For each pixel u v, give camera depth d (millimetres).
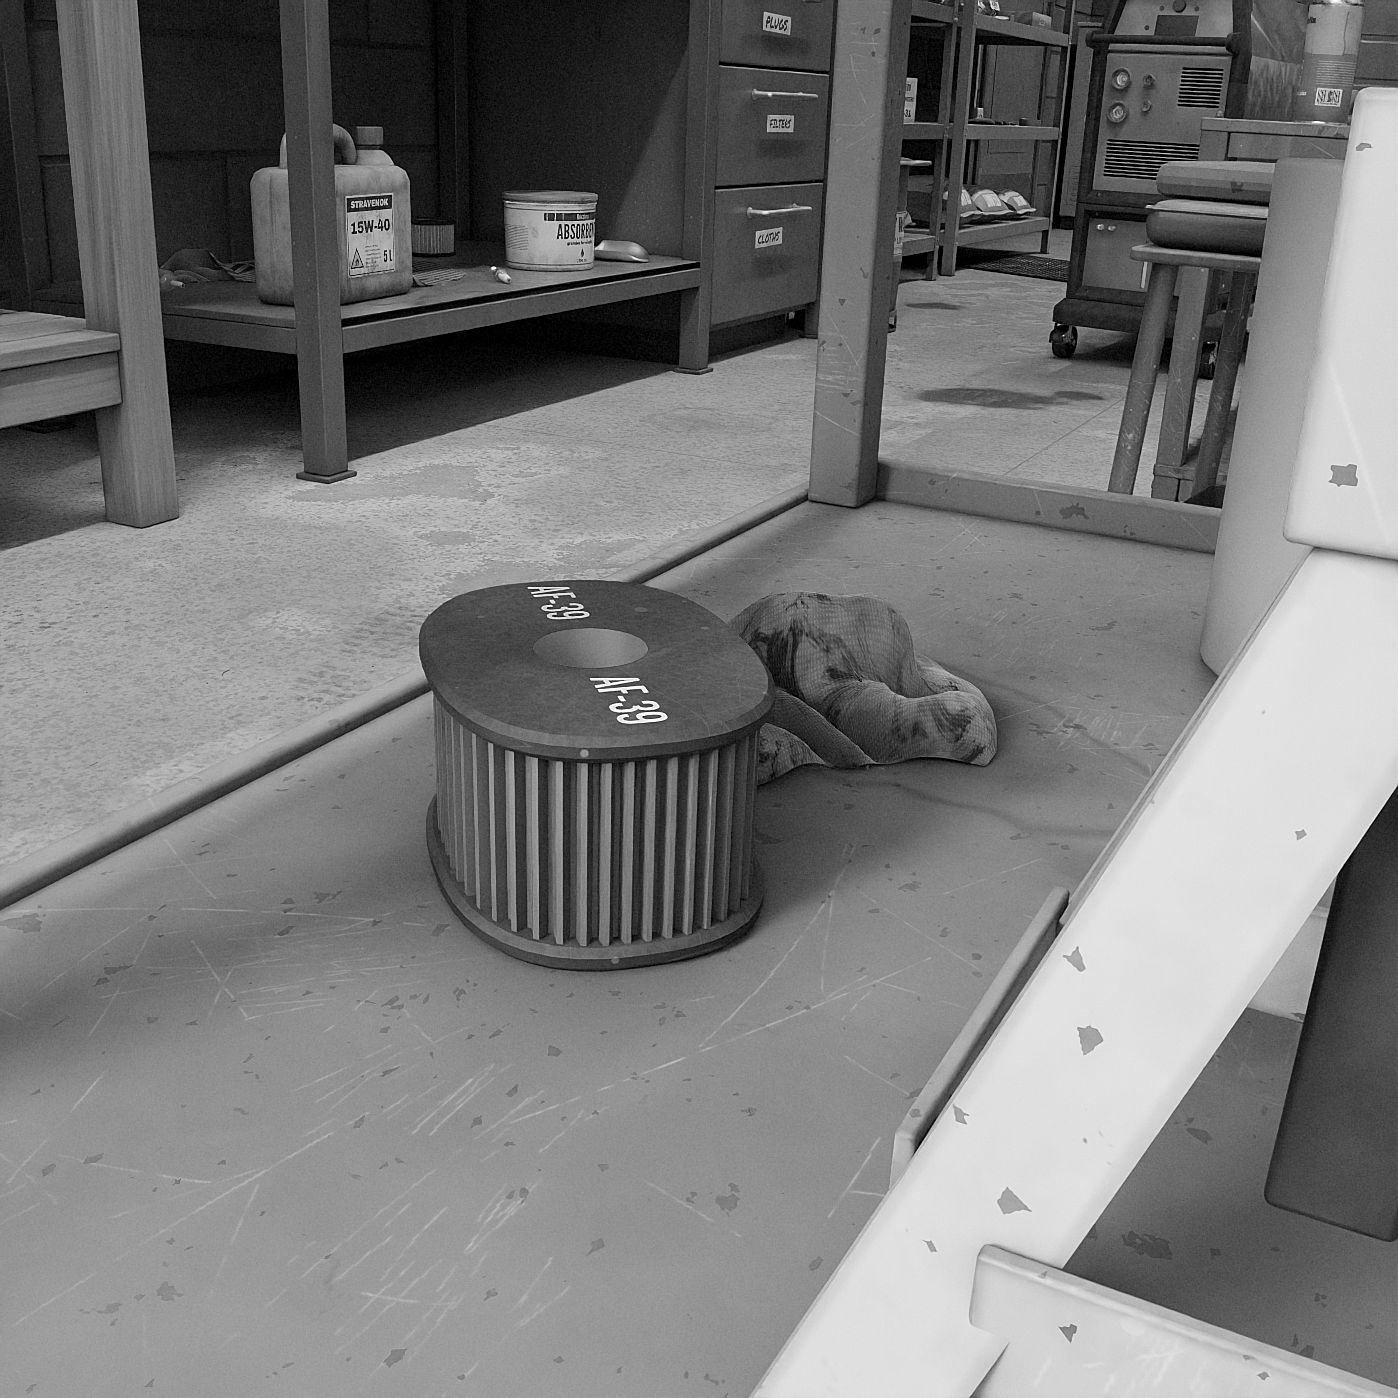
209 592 1599
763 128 3007
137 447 1783
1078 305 3222
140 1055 342
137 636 1465
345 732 518
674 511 1971
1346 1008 215
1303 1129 225
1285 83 3173
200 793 460
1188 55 2986
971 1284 204
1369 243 171
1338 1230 299
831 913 414
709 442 2374
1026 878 436
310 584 1635
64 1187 299
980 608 671
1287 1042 361
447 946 391
